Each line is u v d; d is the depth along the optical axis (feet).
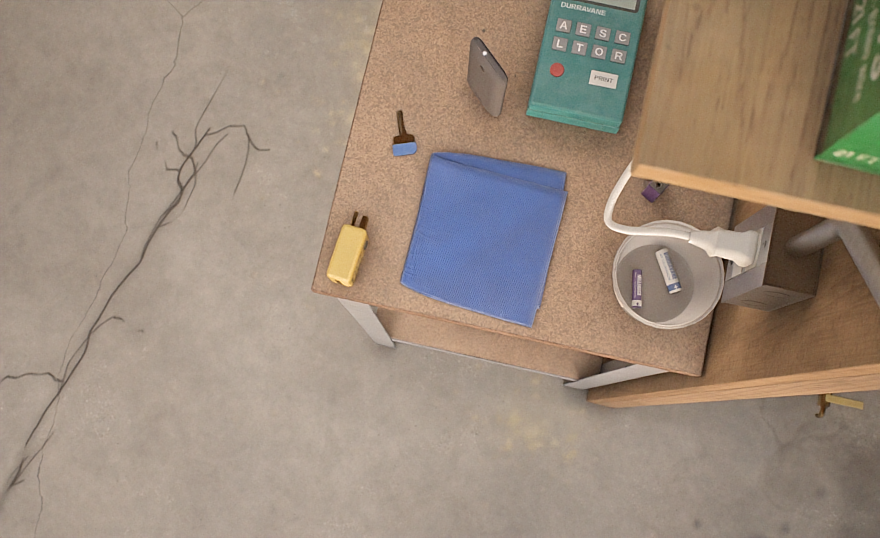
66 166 6.688
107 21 6.836
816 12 1.450
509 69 3.696
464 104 3.677
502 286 3.553
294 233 6.615
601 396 5.812
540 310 3.564
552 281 3.580
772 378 2.803
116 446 6.416
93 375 6.483
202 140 6.710
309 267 6.581
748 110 1.429
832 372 2.398
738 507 6.344
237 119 6.730
